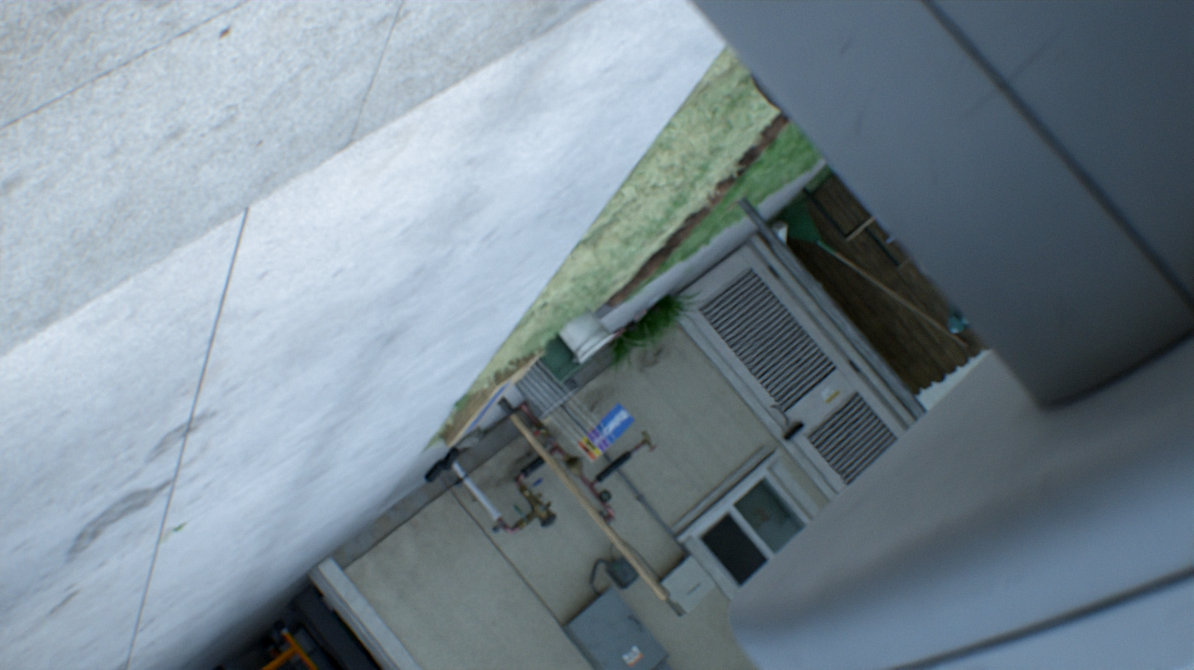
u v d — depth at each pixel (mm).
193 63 1633
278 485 4528
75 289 1956
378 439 5218
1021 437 379
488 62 2399
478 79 2440
